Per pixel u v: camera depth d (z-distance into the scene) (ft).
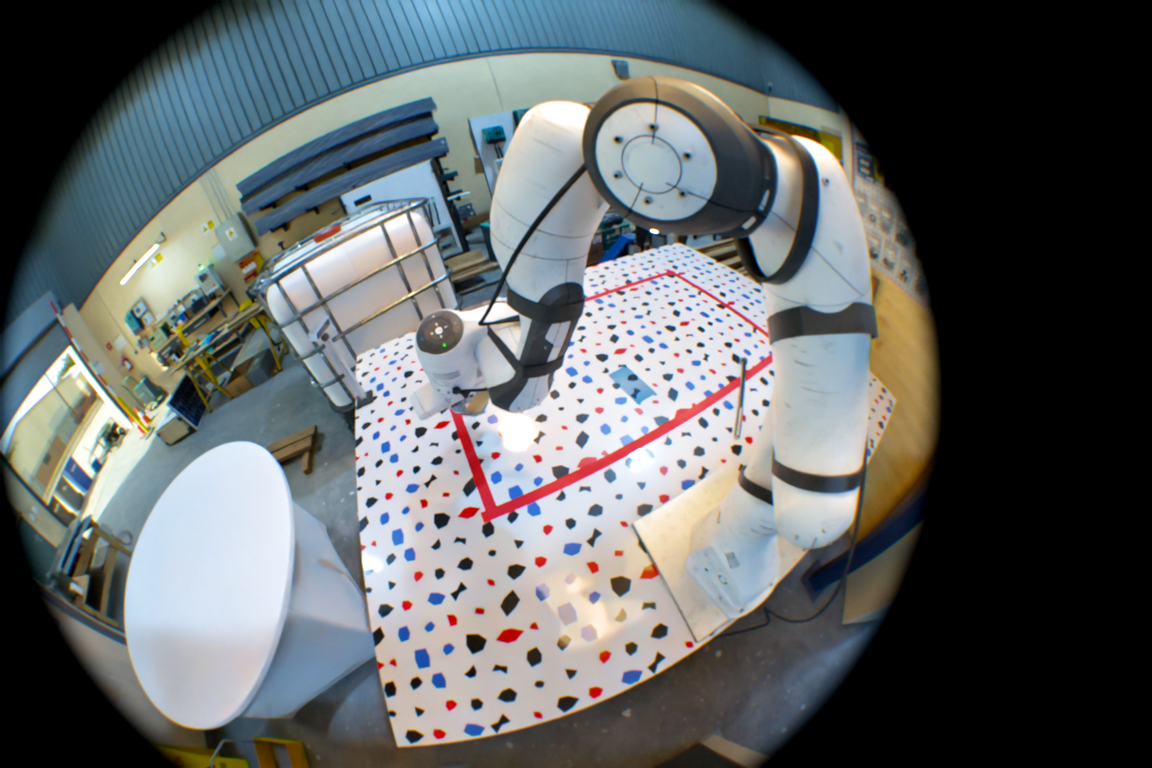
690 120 0.280
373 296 5.180
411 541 2.139
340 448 6.811
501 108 12.601
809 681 1.065
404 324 5.754
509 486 2.256
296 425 7.931
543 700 1.172
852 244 0.247
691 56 9.647
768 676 1.581
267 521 2.634
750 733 1.077
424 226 5.036
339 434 7.155
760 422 1.862
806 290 0.397
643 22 8.158
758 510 0.910
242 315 8.875
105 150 5.214
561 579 1.681
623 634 1.320
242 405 9.866
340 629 2.634
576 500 2.025
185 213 10.897
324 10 6.137
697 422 2.099
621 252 8.396
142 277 11.619
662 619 1.294
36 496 4.324
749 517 0.956
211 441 8.917
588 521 1.893
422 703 1.285
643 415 2.318
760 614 2.286
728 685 1.832
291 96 9.374
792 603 2.095
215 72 6.325
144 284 11.931
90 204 6.641
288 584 2.135
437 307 5.911
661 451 2.055
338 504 5.714
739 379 2.202
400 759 2.225
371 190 10.180
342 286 4.813
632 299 3.432
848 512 0.389
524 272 0.987
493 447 2.543
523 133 0.657
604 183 0.479
